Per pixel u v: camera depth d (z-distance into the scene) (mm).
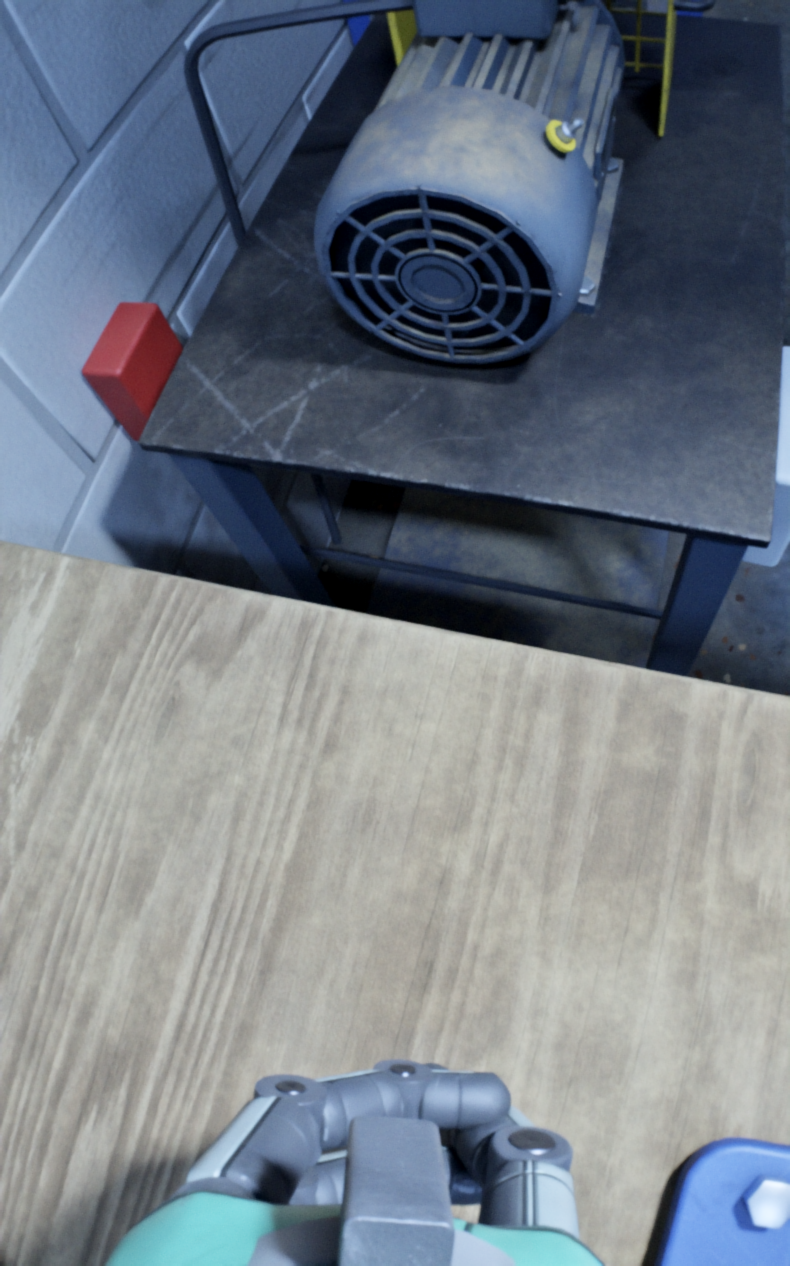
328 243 496
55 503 715
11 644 378
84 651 369
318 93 1019
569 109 485
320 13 505
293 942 302
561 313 505
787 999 264
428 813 315
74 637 373
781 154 654
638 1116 257
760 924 277
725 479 530
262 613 362
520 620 1121
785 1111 248
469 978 287
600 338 594
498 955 289
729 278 601
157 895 317
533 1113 263
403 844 311
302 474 1253
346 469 580
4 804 344
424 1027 282
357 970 294
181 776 337
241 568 1114
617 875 294
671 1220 231
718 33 749
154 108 706
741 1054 259
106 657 366
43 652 373
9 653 376
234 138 855
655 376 572
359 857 312
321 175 728
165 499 896
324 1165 177
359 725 334
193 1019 294
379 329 567
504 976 285
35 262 616
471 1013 281
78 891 323
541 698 326
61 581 388
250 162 902
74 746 350
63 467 716
